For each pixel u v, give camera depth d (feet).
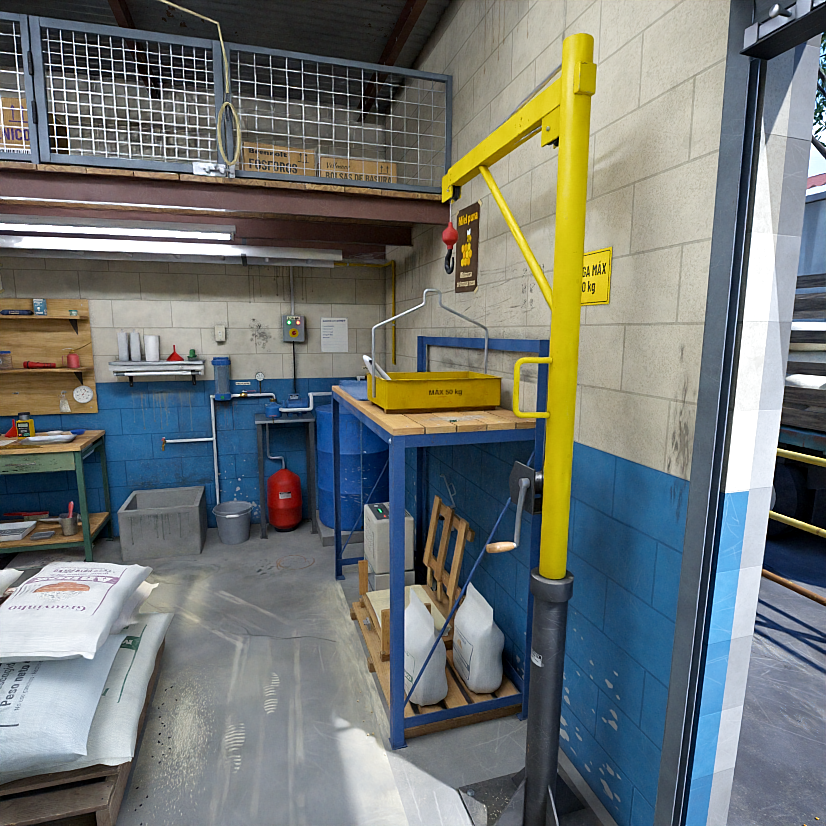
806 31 3.154
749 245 3.750
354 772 6.145
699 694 4.361
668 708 4.485
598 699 5.729
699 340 4.223
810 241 19.577
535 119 4.781
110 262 12.202
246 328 13.316
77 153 11.664
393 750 6.481
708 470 3.990
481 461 8.524
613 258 5.191
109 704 5.914
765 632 9.058
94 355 12.413
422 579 11.039
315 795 5.827
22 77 11.141
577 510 5.980
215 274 12.904
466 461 9.144
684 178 4.288
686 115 4.232
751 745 6.536
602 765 5.699
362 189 8.717
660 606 4.768
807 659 8.284
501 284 7.565
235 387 13.466
